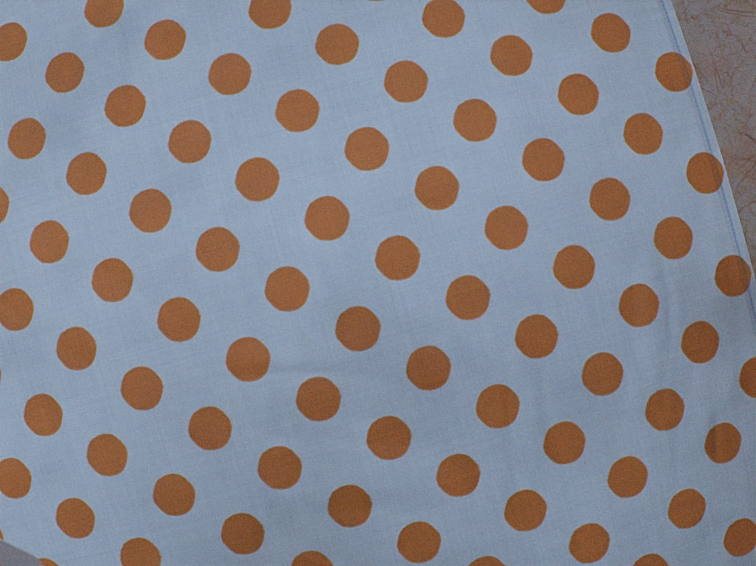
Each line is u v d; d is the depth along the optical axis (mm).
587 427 276
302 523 272
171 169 273
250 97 275
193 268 273
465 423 275
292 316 274
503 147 278
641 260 278
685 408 278
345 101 276
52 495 270
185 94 274
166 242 273
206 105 274
